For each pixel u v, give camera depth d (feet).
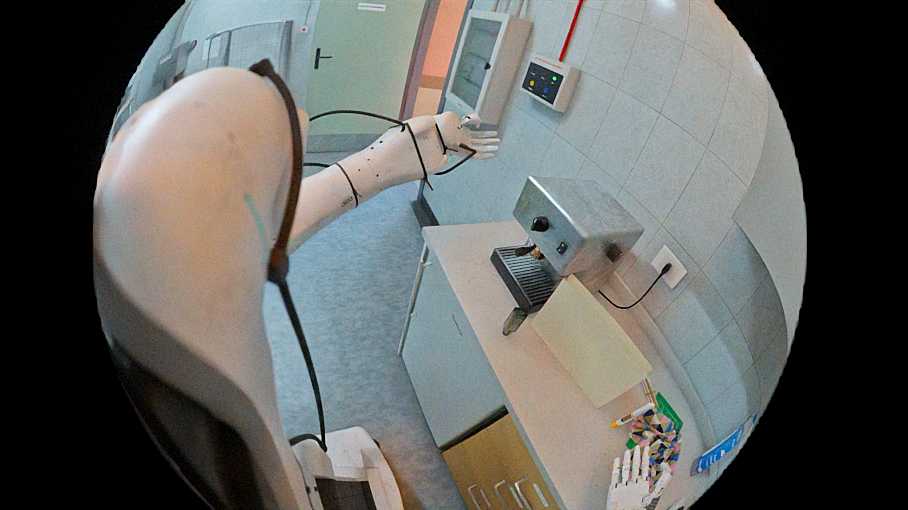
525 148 4.356
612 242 2.123
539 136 4.041
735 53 0.967
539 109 3.946
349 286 5.819
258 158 0.287
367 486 1.874
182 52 4.208
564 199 2.198
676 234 2.349
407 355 4.520
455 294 2.534
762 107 0.949
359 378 4.460
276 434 0.255
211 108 0.212
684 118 2.032
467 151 2.209
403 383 4.607
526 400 1.909
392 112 9.580
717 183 1.834
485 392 2.370
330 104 8.453
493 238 3.241
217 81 0.243
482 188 5.581
